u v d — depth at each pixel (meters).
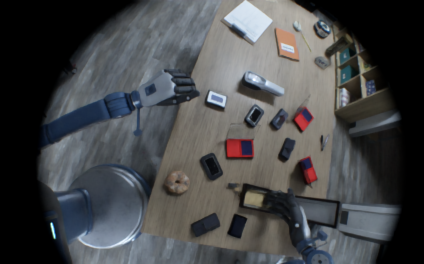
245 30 0.831
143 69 1.379
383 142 2.476
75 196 0.787
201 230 0.638
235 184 0.715
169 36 1.482
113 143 1.255
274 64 0.869
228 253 1.454
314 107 0.929
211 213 0.681
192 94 0.532
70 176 1.129
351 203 1.968
